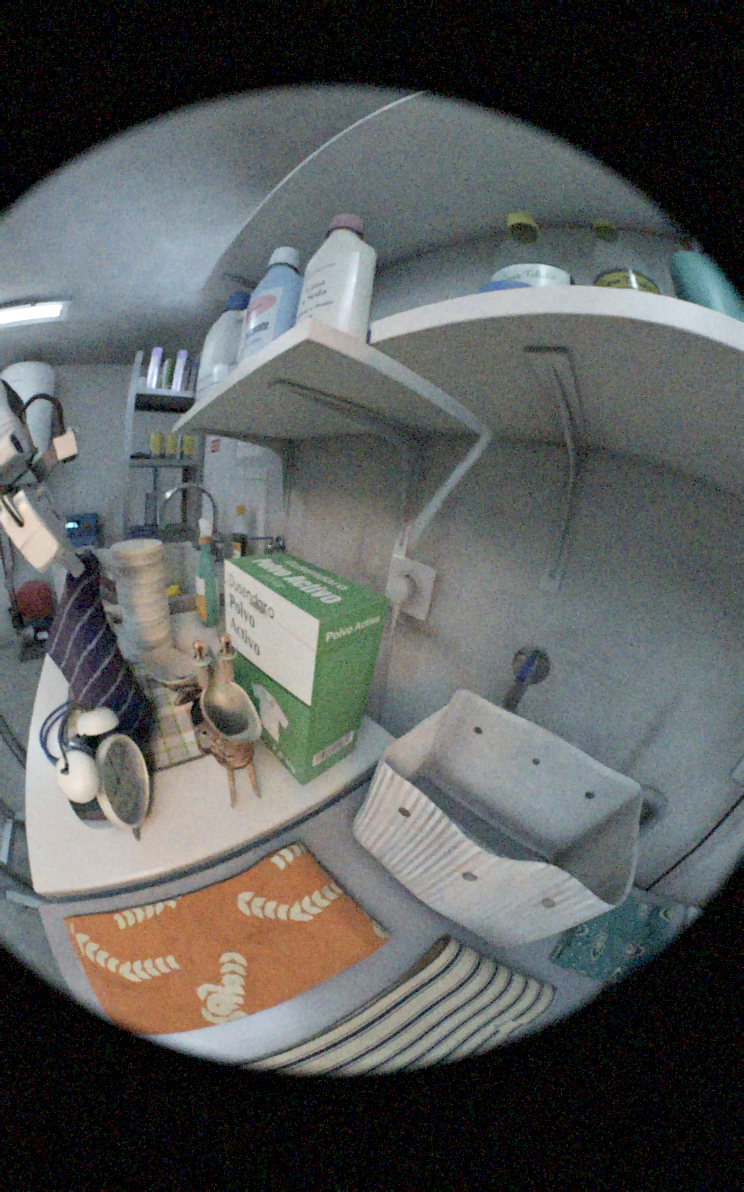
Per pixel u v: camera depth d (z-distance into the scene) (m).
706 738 0.098
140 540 0.481
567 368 0.094
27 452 0.159
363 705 0.340
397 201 0.159
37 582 1.288
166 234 0.348
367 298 0.195
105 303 0.608
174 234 0.360
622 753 0.191
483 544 0.336
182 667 0.483
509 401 0.177
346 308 0.194
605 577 0.221
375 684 0.522
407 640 0.453
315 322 0.138
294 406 0.316
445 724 0.308
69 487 1.405
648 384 0.066
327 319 0.202
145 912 0.105
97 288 0.486
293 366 0.188
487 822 0.254
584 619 0.244
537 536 0.280
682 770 0.114
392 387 0.213
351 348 0.161
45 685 0.333
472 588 0.356
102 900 0.096
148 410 1.272
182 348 1.272
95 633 0.273
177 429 0.483
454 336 0.111
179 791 0.263
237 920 0.130
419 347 0.133
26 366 0.666
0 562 1.143
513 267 0.139
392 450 0.425
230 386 0.240
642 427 0.109
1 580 1.172
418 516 0.408
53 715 0.288
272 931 0.126
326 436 0.527
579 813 0.169
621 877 0.058
